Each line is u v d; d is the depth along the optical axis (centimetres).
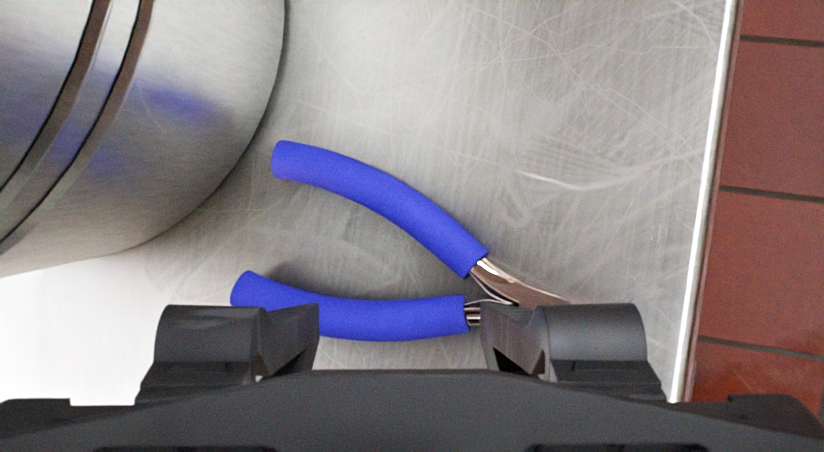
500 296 34.4
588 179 33.8
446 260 33.9
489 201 34.6
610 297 33.5
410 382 18.1
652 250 33.2
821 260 112.8
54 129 24.1
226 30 31.4
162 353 22.0
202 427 18.2
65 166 26.0
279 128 36.7
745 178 115.2
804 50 114.0
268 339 23.5
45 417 19.7
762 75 115.0
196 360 22.0
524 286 33.4
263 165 36.8
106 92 25.8
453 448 18.3
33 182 25.2
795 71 114.1
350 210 35.9
